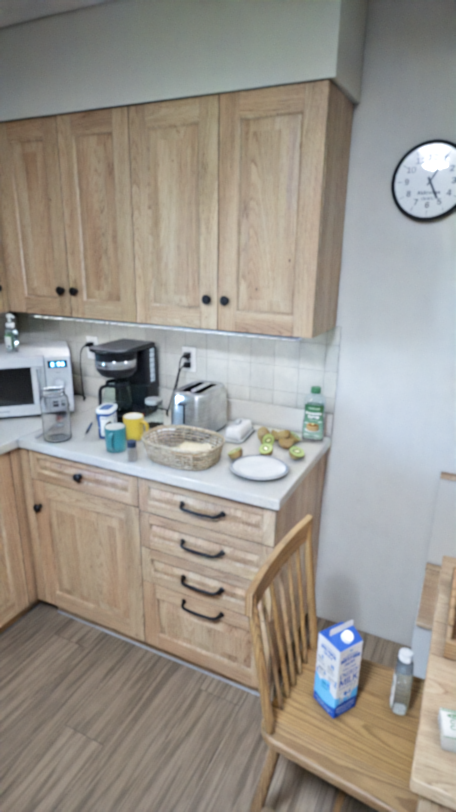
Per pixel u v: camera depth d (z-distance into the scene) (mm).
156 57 1671
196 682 2027
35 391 2262
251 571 1736
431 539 2016
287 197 1618
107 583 2092
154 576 1956
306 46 1465
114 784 1642
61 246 2075
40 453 2056
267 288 1730
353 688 1379
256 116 1593
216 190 1715
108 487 1945
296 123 1549
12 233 2174
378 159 1752
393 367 1922
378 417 2001
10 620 2294
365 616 2277
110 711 1898
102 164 1885
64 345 2465
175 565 1889
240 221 1715
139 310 1989
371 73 1691
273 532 1651
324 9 1419
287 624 1426
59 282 2132
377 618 2253
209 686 2009
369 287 1882
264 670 1269
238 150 1645
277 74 1520
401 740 1313
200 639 1939
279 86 1537
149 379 2285
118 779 1657
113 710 1902
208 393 2019
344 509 2178
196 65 1620
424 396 1901
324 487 2192
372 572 2201
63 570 2199
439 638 1235
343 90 1583
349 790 1204
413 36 1612
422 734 991
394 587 2174
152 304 1957
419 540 2065
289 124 1557
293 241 1653
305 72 1485
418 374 1889
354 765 1248
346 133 1710
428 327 1828
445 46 1583
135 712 1895
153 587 1975
